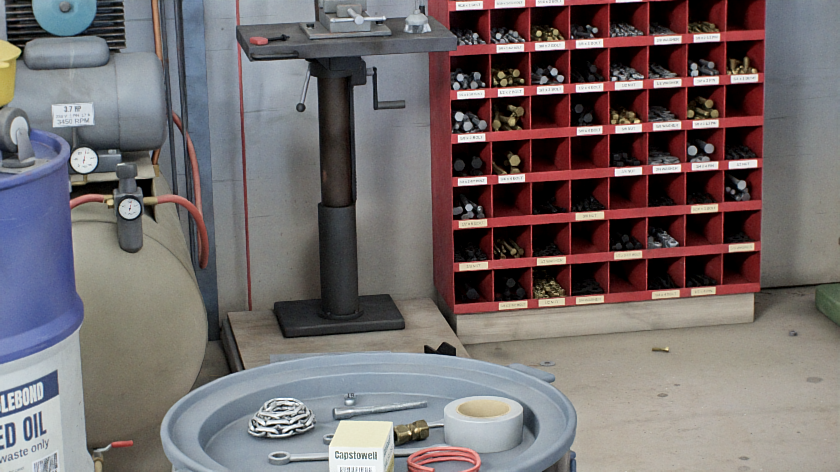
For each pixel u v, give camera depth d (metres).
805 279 6.179
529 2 5.509
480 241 5.814
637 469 4.812
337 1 5.115
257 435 3.129
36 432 3.483
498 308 5.705
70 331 3.534
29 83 4.663
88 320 4.416
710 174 5.838
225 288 5.870
